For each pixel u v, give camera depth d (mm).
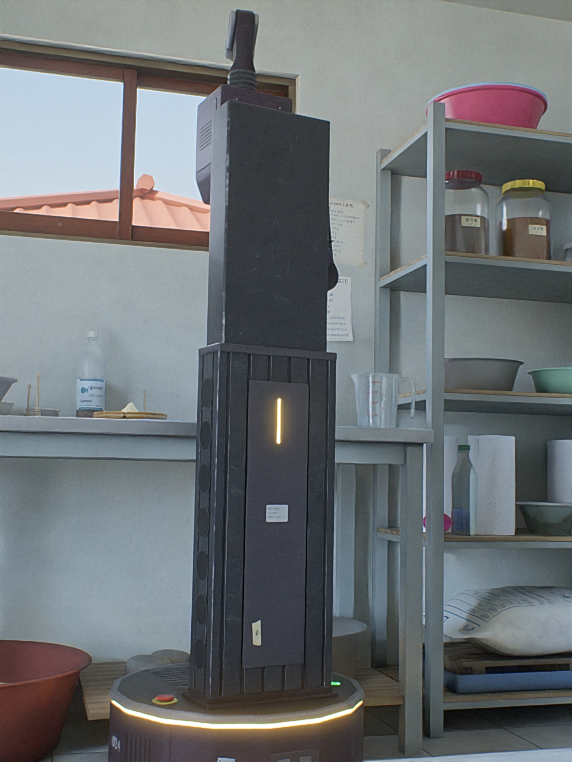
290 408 1881
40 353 2741
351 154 3055
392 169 3023
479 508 2693
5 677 2553
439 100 2823
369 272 3036
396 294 3055
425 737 2491
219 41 2968
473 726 2609
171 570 2788
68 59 2898
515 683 2594
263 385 1857
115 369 2794
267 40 3011
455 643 2876
